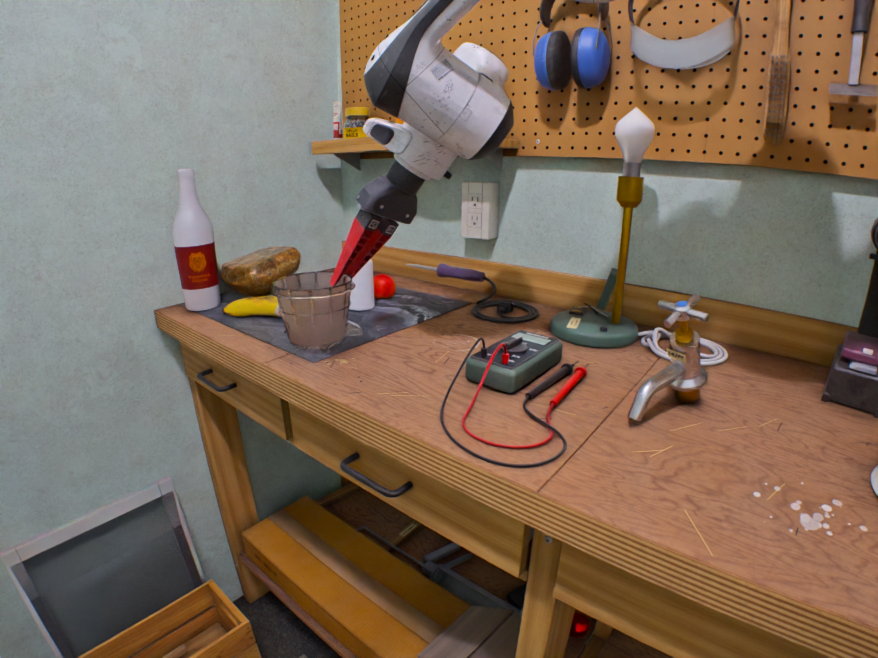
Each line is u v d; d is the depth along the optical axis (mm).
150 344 969
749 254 698
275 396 739
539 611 512
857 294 605
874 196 556
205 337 796
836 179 585
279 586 1108
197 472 1120
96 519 919
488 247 1024
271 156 1089
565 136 822
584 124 793
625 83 726
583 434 499
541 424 521
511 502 433
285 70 1056
